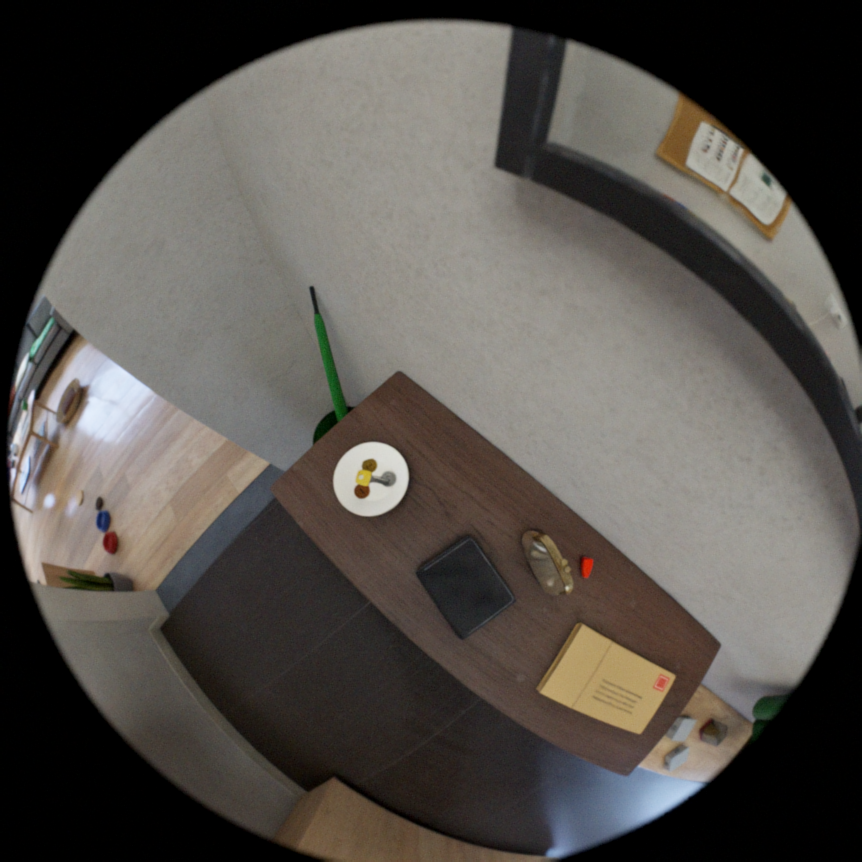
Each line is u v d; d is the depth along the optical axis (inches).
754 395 4.52
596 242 5.12
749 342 3.95
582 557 14.83
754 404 4.63
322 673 36.64
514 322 8.86
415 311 12.39
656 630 13.19
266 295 22.43
